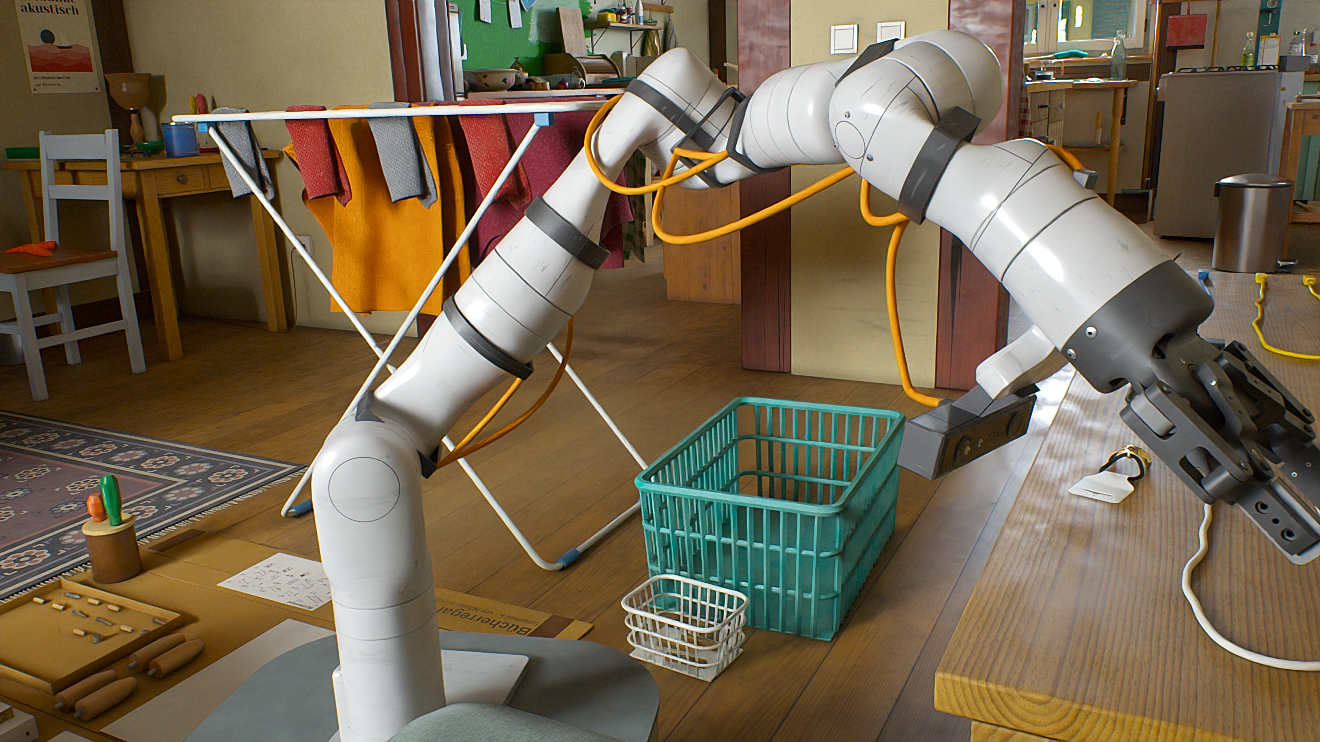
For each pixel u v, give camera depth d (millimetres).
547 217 869
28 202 4032
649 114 851
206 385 3515
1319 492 540
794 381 3308
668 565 2057
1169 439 490
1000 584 629
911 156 585
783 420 2270
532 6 6042
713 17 8106
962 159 569
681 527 2021
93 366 3834
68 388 3541
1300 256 5181
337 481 871
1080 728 509
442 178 2168
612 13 6551
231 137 2147
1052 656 549
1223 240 4829
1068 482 784
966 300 3066
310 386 3456
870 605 1870
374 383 3464
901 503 2319
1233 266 4803
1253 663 536
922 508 2287
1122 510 730
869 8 2988
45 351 4104
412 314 1980
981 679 531
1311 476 541
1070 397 991
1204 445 481
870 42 3010
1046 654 551
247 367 3737
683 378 3389
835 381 3291
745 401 2287
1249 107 5428
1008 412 638
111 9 4374
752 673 1667
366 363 3733
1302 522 479
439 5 3838
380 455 873
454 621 1855
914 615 1830
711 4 8087
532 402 3184
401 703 935
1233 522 704
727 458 2236
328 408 3199
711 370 3473
